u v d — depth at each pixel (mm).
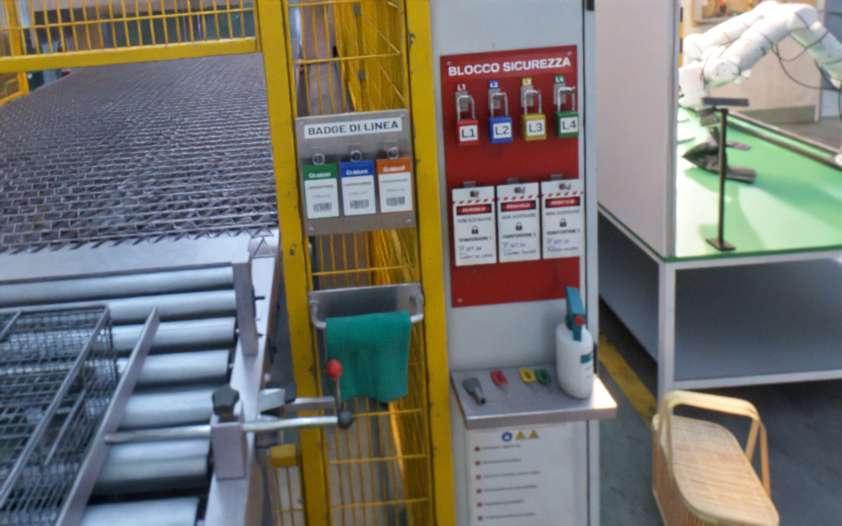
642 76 1671
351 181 804
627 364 2031
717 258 1638
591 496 965
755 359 1759
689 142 2504
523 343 921
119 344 849
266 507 773
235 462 608
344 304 857
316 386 894
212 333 851
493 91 853
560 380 871
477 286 902
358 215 813
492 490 959
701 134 2589
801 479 1563
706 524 1295
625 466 1643
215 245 1108
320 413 888
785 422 1745
